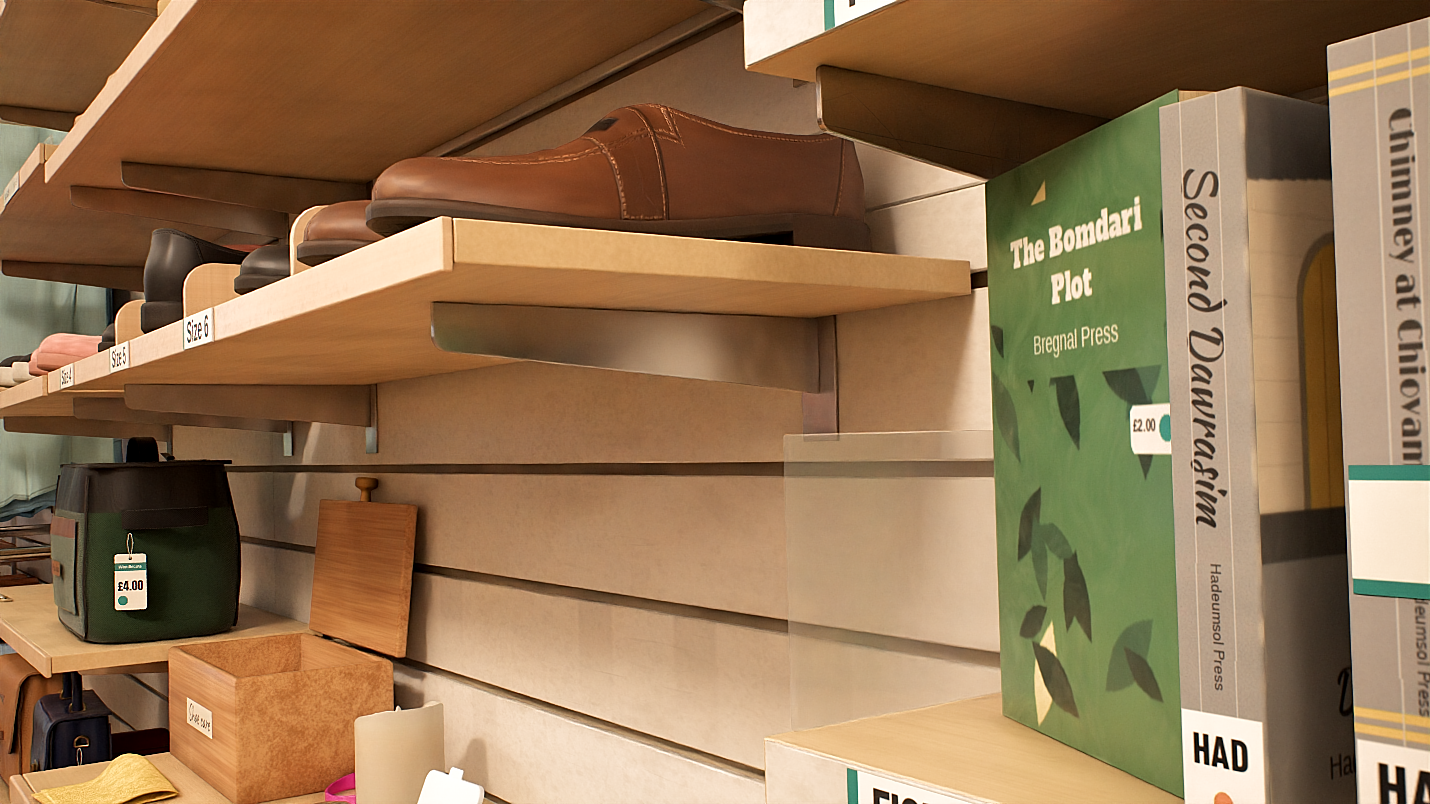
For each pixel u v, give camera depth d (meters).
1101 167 0.415
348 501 1.420
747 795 0.854
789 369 0.773
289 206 1.371
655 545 0.945
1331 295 0.348
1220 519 0.333
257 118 1.132
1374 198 0.300
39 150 1.393
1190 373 0.340
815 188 0.676
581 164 0.590
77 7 1.644
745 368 0.754
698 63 0.896
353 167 1.336
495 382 1.163
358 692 1.243
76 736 1.691
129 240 1.921
